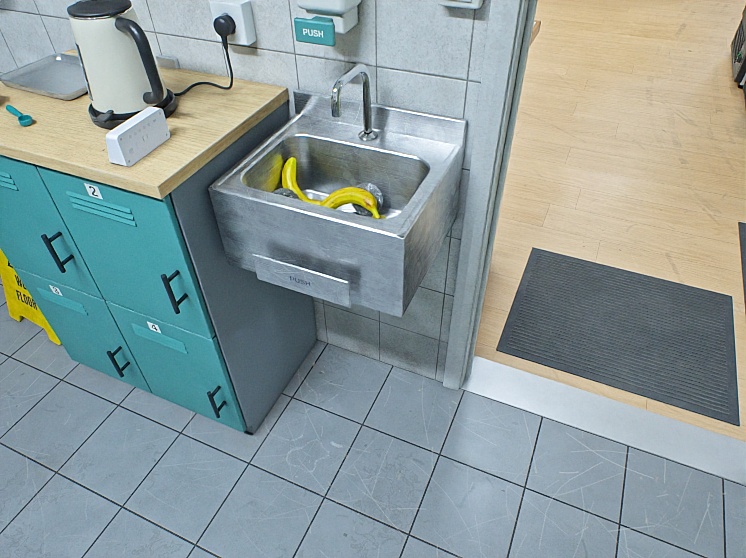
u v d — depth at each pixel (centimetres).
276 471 153.2
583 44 393.1
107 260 123.1
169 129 111.3
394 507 144.9
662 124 300.5
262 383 157.0
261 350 150.7
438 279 145.5
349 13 103.6
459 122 111.8
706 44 388.0
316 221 98.7
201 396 151.0
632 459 153.6
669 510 142.8
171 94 119.1
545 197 250.6
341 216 97.2
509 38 97.5
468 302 144.9
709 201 245.5
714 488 146.9
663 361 178.7
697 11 442.3
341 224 96.5
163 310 127.4
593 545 136.7
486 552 136.0
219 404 149.3
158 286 120.9
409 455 156.0
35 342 191.1
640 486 147.8
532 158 276.6
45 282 145.5
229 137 110.7
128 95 108.1
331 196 117.3
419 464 153.9
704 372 174.8
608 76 350.2
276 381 165.5
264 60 123.8
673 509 142.9
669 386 171.3
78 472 154.2
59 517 144.8
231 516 144.0
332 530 140.8
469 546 137.1
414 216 96.6
